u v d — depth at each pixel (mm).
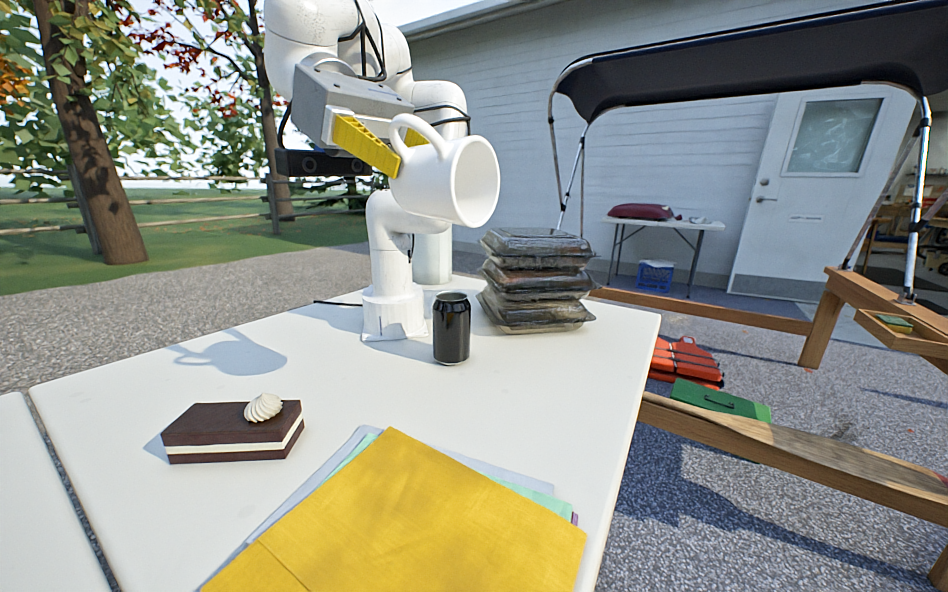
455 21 4158
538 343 648
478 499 312
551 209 4531
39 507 304
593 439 403
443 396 478
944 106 7398
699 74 1570
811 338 2012
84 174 3829
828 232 3069
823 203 3028
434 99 572
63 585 246
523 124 4452
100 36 2902
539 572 254
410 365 558
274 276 3771
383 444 374
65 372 1822
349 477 332
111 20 3173
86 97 3737
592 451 384
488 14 3940
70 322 2450
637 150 3824
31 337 2208
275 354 583
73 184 4394
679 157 3631
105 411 431
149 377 507
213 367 538
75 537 280
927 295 3638
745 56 1365
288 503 309
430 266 994
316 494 313
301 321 724
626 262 4187
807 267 3197
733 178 3432
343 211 8209
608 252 4274
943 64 1211
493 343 644
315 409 444
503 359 585
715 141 3432
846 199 2963
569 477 349
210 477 339
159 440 385
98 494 318
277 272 3940
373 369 543
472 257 5039
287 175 390
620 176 3986
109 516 297
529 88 4295
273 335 655
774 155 3065
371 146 314
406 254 640
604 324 748
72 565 259
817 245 3124
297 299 3047
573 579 253
